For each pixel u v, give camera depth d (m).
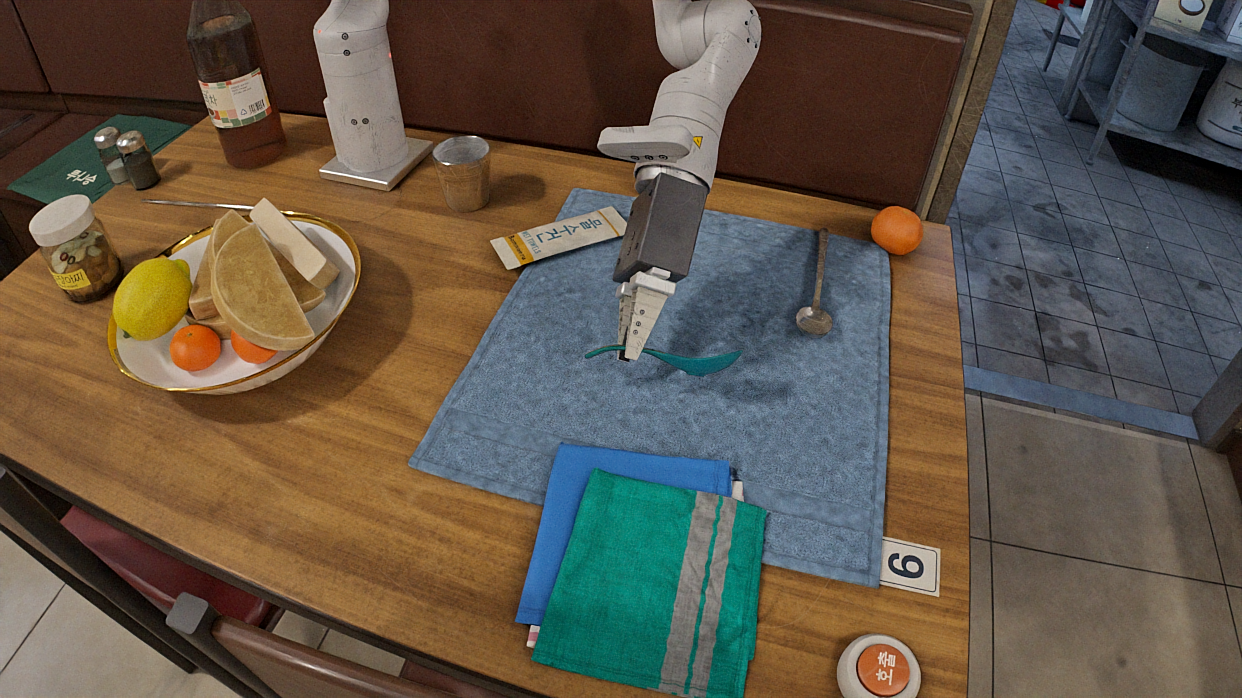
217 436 0.617
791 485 0.591
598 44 1.202
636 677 0.474
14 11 1.511
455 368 0.687
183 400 0.647
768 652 0.490
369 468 0.600
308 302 0.695
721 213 0.875
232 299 0.619
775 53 1.123
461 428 0.629
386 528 0.558
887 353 0.705
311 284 0.706
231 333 0.647
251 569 0.524
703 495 0.563
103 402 0.640
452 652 0.486
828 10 1.052
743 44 0.650
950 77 1.058
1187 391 1.630
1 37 1.577
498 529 0.561
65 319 0.728
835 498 0.581
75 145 1.591
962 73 1.127
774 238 0.841
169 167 0.971
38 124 1.707
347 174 0.915
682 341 0.713
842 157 1.216
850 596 0.521
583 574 0.517
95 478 0.575
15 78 1.677
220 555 0.531
